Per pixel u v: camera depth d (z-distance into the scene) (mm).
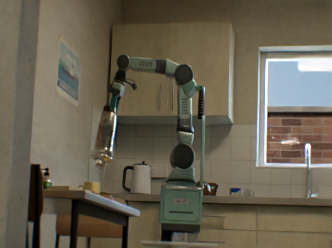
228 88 5143
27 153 1823
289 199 4623
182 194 3504
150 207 4846
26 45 1816
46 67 4175
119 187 5511
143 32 5346
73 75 4621
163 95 5236
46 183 3202
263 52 5585
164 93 5237
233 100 5393
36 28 1879
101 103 5206
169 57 5285
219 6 5583
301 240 4605
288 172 5261
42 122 4117
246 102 5418
